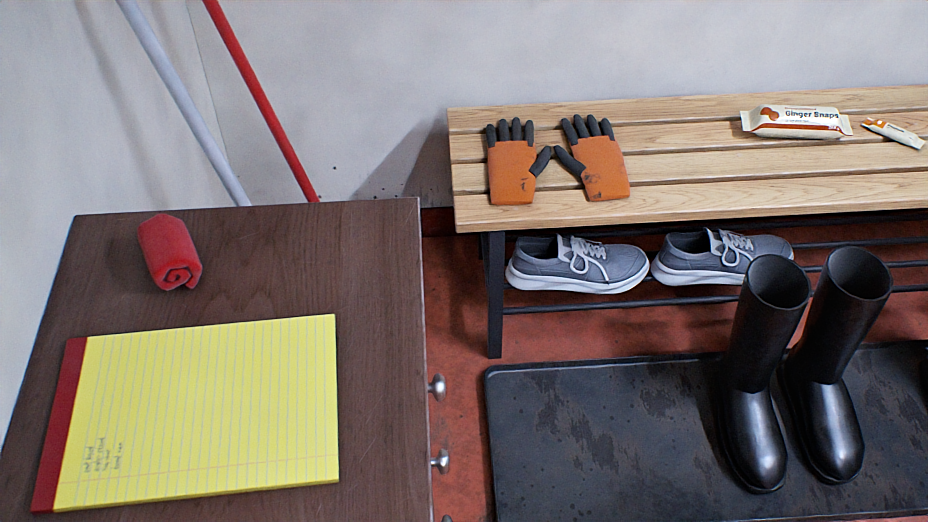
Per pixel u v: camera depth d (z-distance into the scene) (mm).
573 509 1820
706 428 1940
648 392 2002
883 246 2289
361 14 1855
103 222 1172
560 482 1860
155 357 1020
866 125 1897
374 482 923
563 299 2188
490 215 1749
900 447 1904
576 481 1861
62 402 981
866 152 1855
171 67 1293
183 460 933
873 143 1874
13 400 992
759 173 1818
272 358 1017
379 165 2155
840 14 1926
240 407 975
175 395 986
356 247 1138
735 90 2056
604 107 1961
